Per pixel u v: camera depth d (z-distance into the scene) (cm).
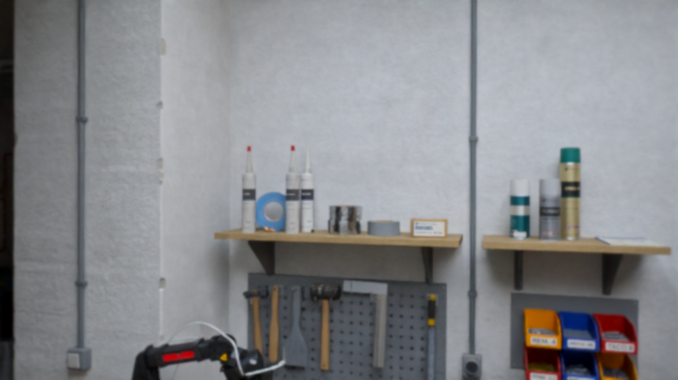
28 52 182.8
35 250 182.2
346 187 199.7
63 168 178.9
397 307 192.5
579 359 175.9
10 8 313.5
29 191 182.9
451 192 189.1
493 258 185.3
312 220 194.7
